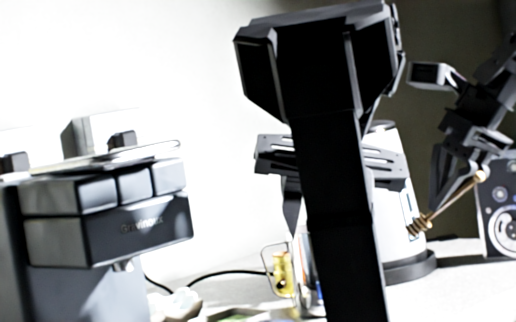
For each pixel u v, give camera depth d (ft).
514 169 4.948
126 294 3.715
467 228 7.953
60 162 3.305
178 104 5.970
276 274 4.905
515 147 8.492
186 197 3.497
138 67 5.778
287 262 4.880
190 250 5.980
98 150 5.360
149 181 3.392
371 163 3.454
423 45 7.669
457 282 4.736
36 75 5.309
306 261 4.454
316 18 2.157
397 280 4.862
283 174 3.431
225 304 5.014
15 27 5.236
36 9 5.328
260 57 2.162
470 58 8.095
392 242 4.897
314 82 2.098
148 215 3.379
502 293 4.415
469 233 7.968
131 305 3.728
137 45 5.780
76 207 3.204
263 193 6.420
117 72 5.673
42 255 3.368
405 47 7.513
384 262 4.886
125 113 5.494
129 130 5.416
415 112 7.559
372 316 2.264
